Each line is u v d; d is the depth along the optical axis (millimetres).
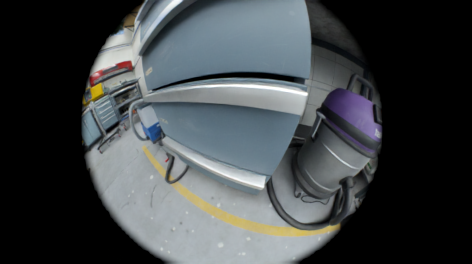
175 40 95
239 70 95
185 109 176
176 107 188
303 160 318
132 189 277
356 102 83
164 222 197
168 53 115
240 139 154
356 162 78
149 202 261
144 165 483
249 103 83
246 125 133
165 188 373
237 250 131
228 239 181
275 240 146
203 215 280
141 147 659
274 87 66
